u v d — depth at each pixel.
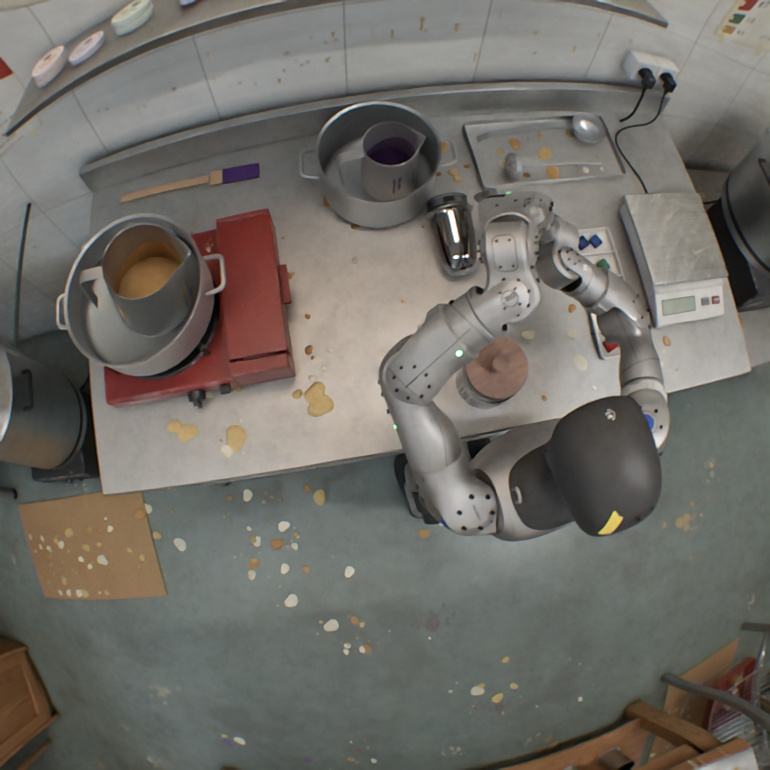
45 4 0.459
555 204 1.092
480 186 1.094
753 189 1.065
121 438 0.984
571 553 1.785
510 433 0.810
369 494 1.811
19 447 1.293
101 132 0.934
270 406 1.003
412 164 0.978
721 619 1.724
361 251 1.061
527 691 1.685
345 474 1.821
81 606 1.690
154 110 0.935
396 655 1.710
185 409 0.998
